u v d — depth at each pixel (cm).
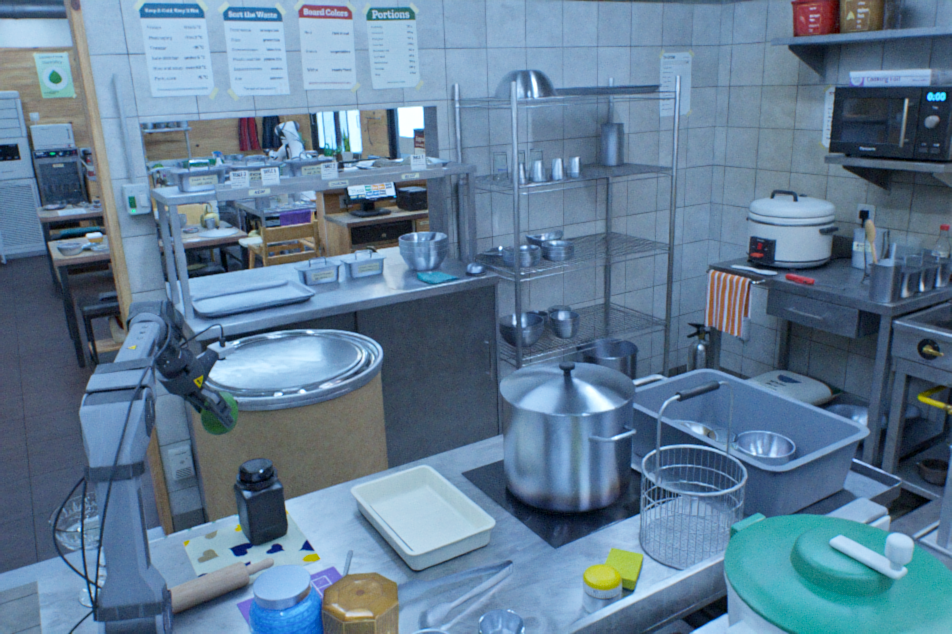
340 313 263.2
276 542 143.2
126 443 98.2
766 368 397.2
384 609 111.0
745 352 407.3
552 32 331.1
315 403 201.9
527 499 149.8
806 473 151.5
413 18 296.6
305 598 110.7
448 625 119.6
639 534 140.8
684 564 131.4
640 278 394.7
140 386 103.7
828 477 157.0
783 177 366.7
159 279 271.3
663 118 376.3
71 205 704.4
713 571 122.3
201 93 263.4
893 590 90.0
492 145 329.3
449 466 169.4
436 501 154.9
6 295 681.3
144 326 119.5
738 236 396.7
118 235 259.7
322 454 206.7
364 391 213.7
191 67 259.6
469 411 304.4
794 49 324.8
